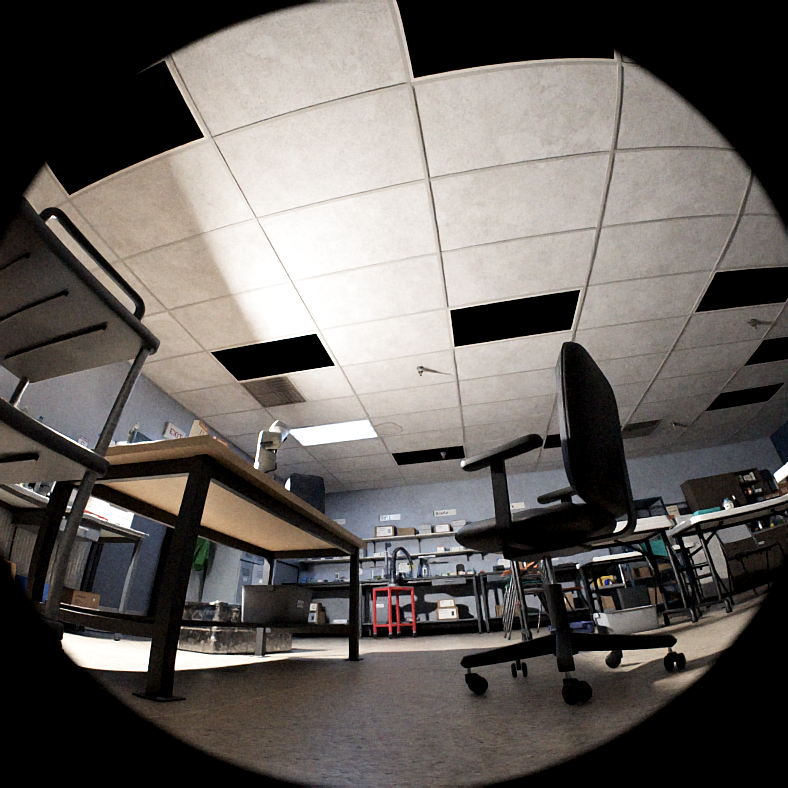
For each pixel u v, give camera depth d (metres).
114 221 2.434
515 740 0.508
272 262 2.856
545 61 1.723
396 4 1.473
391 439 5.583
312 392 4.426
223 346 3.669
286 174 2.275
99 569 3.103
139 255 2.699
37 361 0.906
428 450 5.961
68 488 1.222
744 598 2.907
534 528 1.022
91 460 0.671
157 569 3.793
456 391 4.515
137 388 3.882
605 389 1.277
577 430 1.015
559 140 2.120
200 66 1.669
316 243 2.732
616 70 1.715
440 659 1.933
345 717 0.734
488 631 5.058
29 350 0.853
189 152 2.093
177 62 1.616
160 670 0.783
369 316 3.395
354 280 3.042
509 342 3.771
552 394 4.639
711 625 1.606
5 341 0.827
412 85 1.858
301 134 2.068
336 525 2.045
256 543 2.335
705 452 6.416
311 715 0.747
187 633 2.301
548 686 0.936
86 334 0.819
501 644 2.710
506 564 6.130
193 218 2.487
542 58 1.711
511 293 3.214
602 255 2.875
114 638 2.564
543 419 5.205
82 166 2.042
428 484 7.261
